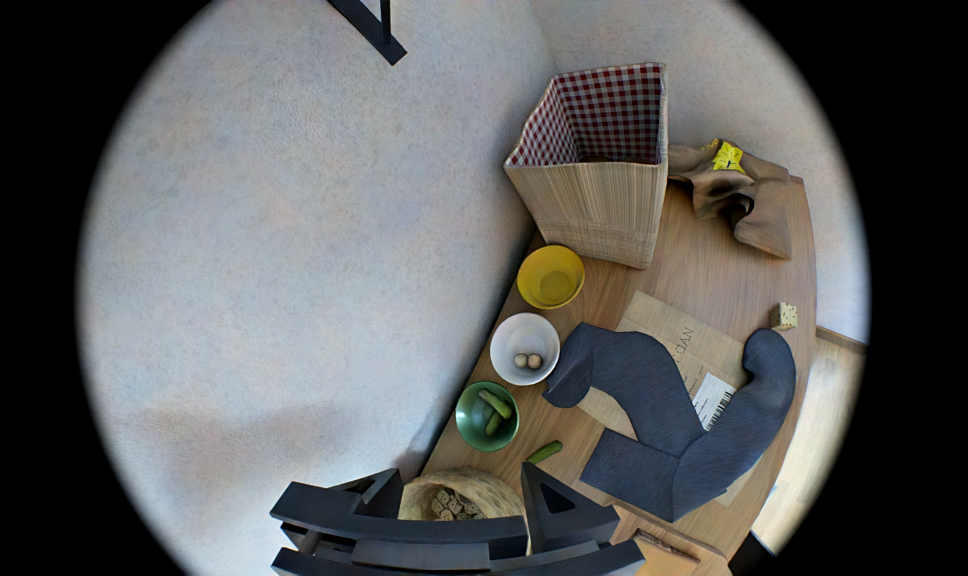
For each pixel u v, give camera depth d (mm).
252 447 142
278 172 122
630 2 152
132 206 53
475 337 363
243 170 103
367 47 125
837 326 281
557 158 297
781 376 124
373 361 232
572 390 264
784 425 109
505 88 252
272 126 106
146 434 67
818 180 149
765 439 116
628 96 213
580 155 359
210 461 110
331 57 111
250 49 70
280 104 103
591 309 290
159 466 71
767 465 105
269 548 151
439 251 260
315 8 81
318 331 179
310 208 148
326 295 178
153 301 75
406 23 134
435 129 204
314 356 181
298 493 55
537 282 337
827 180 132
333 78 120
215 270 107
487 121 250
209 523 98
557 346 261
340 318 193
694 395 184
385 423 267
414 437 319
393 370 256
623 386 232
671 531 132
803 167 162
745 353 160
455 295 301
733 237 201
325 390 195
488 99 239
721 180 185
